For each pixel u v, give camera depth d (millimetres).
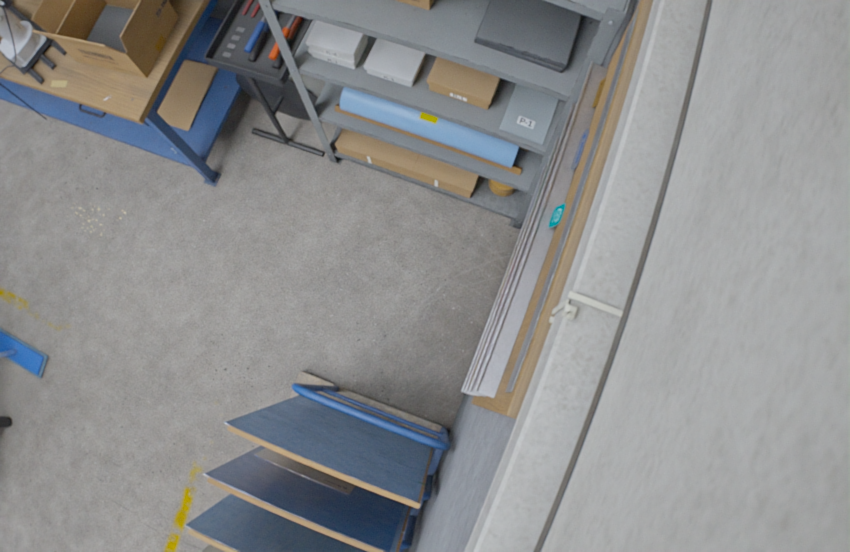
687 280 343
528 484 450
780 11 306
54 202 2794
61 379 2658
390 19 1553
